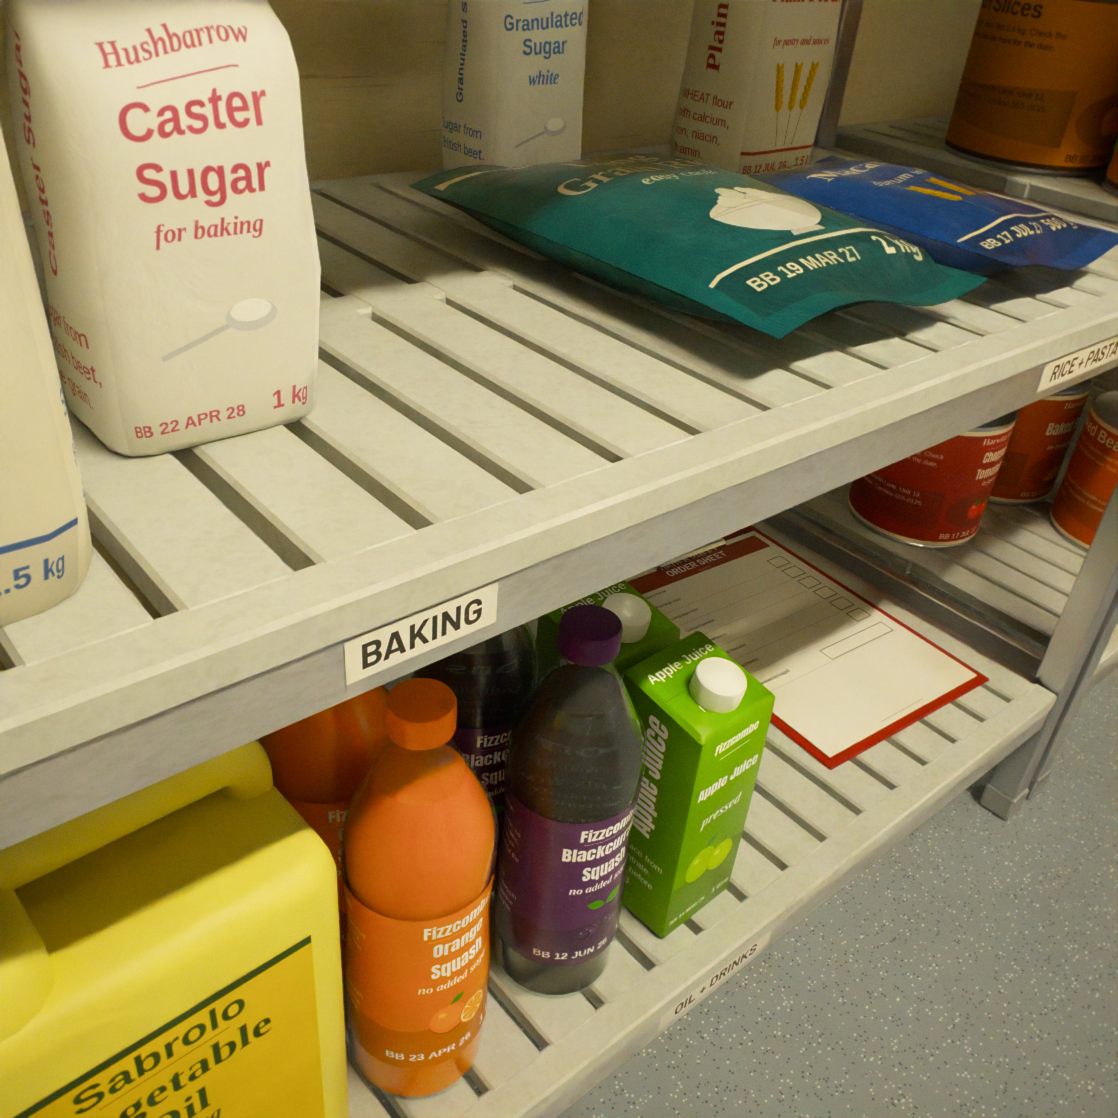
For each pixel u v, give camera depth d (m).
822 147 1.063
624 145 0.975
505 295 0.576
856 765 0.893
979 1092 0.824
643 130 0.981
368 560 0.348
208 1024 0.438
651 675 0.650
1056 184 0.942
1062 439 1.257
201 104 0.345
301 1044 0.493
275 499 0.374
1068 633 0.959
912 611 1.102
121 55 0.331
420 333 0.519
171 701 0.302
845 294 0.512
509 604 0.387
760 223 0.548
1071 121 0.945
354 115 0.786
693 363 0.514
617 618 0.560
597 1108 0.789
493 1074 0.628
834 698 0.945
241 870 0.443
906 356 0.546
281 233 0.381
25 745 0.277
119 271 0.351
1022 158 0.968
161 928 0.416
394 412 0.442
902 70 1.196
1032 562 1.183
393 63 0.787
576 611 0.563
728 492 0.449
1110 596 0.936
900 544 1.194
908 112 1.241
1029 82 0.939
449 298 0.570
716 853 0.710
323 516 0.367
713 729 0.626
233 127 0.355
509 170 0.636
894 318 0.596
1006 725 0.940
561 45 0.702
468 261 0.626
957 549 1.194
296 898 0.443
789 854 0.792
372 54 0.773
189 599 0.321
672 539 0.437
